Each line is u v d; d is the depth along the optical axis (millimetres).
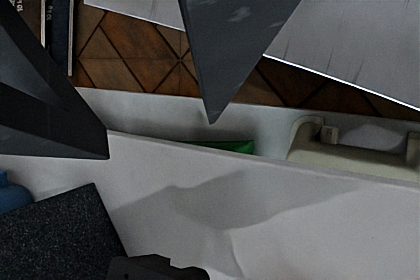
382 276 280
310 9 421
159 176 384
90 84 1412
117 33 1302
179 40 1172
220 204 351
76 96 97
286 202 316
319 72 429
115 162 414
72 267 365
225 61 68
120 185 416
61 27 1347
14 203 479
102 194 435
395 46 379
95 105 1187
